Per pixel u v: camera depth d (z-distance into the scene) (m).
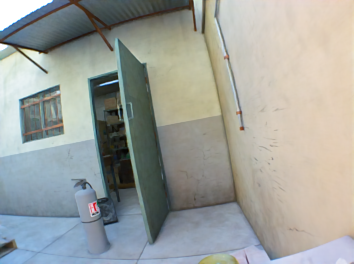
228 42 1.332
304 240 0.610
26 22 1.702
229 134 2.149
